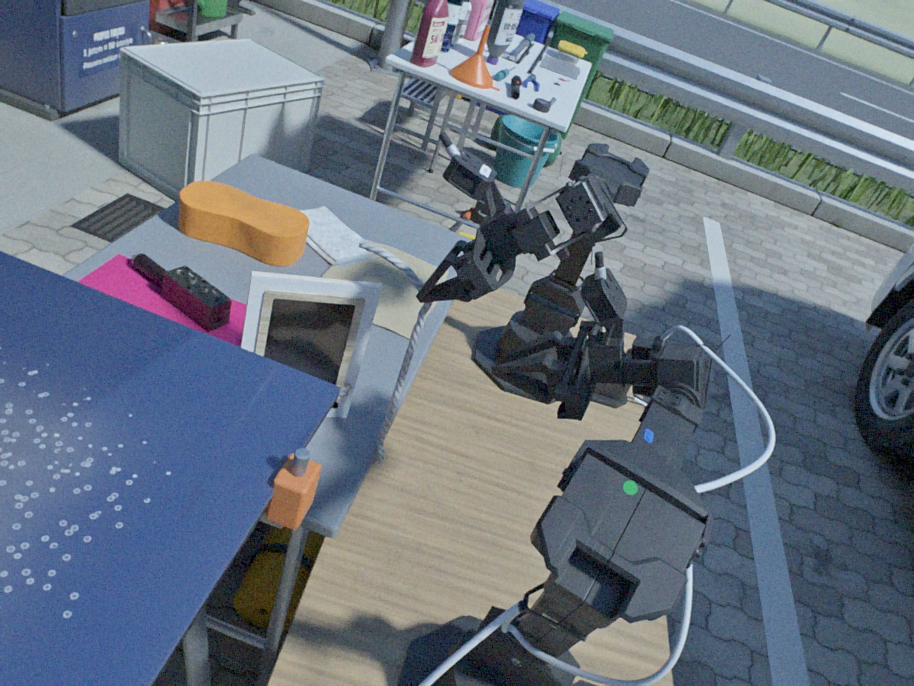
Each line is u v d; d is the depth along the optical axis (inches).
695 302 120.07
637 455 19.91
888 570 79.80
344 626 31.48
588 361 29.27
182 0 146.37
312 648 30.24
